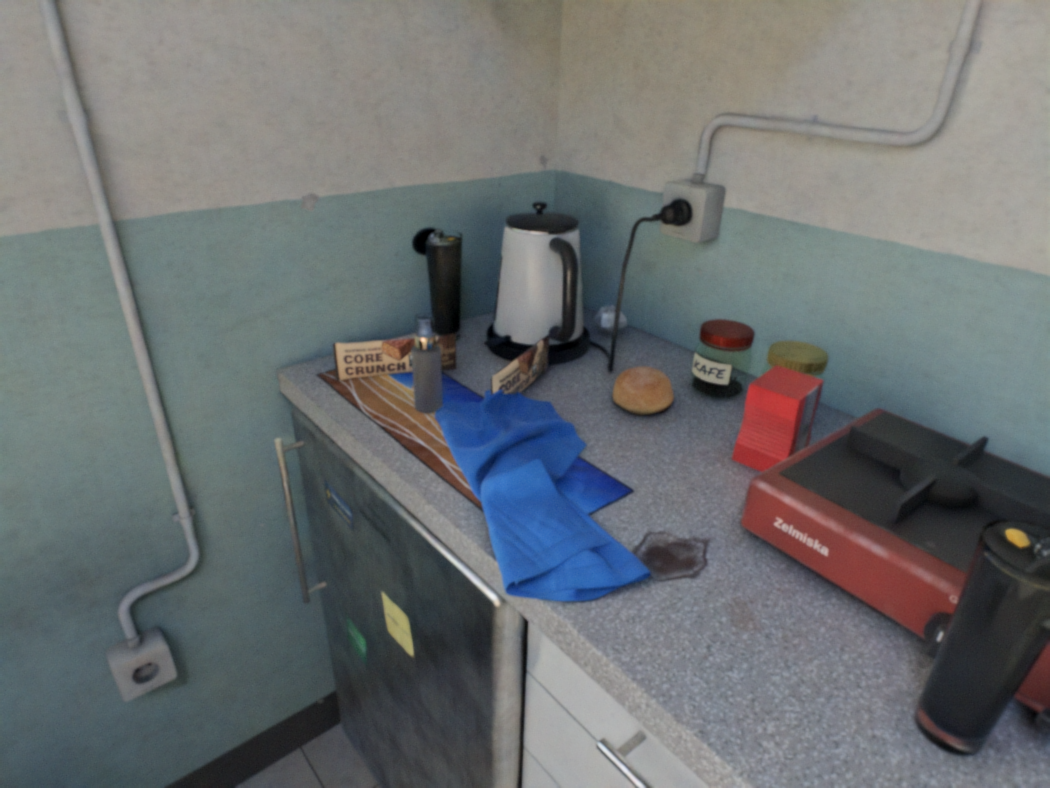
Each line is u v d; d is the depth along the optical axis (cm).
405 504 82.4
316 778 140.2
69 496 95.6
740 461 86.0
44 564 96.9
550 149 128.0
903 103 81.6
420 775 110.4
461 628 80.3
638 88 110.4
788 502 66.7
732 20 95.0
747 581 67.1
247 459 111.5
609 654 58.7
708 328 99.5
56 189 81.2
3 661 98.4
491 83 114.3
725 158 102.0
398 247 114.7
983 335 82.2
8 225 79.6
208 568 114.6
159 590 110.2
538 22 115.7
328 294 109.7
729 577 67.6
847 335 95.4
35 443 90.2
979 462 72.9
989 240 78.9
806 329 99.9
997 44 73.1
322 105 97.7
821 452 73.8
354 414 94.6
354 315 114.2
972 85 75.8
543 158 127.7
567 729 75.6
